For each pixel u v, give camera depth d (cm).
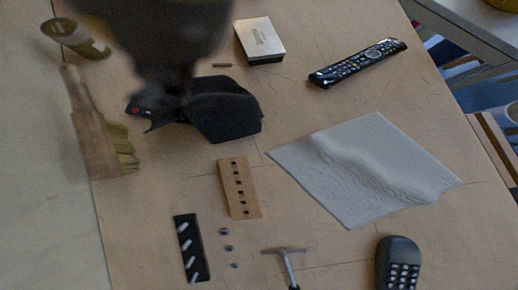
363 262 26.4
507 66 35.9
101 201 27.8
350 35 32.7
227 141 28.0
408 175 28.0
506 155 29.2
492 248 26.8
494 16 34.1
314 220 27.4
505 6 33.5
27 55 26.3
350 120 30.0
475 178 28.5
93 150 22.3
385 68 31.7
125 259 26.4
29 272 18.6
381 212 27.5
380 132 29.6
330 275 26.1
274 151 29.0
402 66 31.7
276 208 27.7
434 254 26.6
